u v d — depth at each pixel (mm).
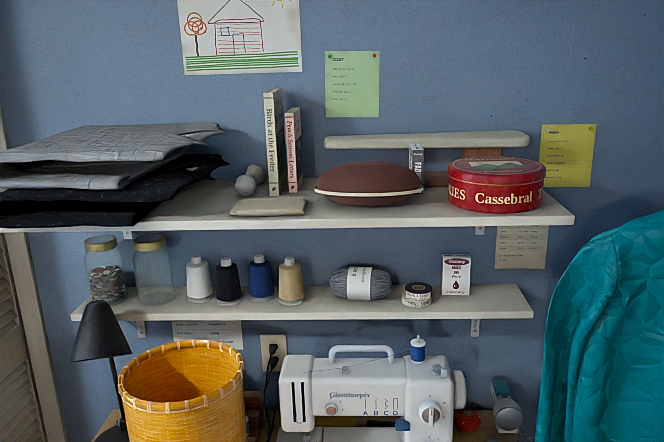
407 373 1250
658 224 940
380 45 1348
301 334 1583
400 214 1119
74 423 1702
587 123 1381
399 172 1143
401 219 1097
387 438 1376
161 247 1419
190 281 1439
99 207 1199
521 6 1310
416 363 1284
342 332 1576
